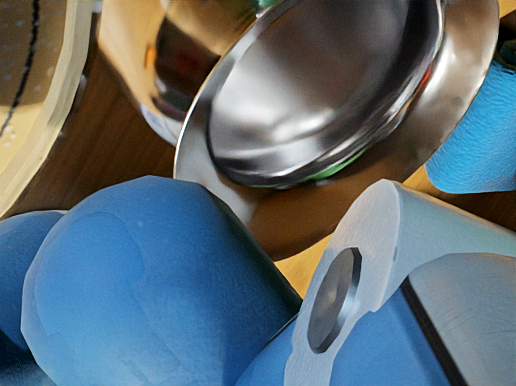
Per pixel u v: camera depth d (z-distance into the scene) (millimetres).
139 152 323
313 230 254
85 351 84
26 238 120
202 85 199
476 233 69
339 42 284
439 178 409
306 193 251
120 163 321
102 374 85
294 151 265
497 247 69
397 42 271
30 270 90
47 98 141
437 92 256
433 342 55
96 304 83
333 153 259
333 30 286
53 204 315
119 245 85
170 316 84
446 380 51
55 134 142
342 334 66
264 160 261
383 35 275
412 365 55
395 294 62
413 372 54
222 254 88
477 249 67
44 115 142
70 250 85
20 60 135
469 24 244
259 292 90
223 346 87
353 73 279
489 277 60
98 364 84
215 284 87
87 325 83
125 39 225
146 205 88
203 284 86
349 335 63
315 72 284
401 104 258
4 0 128
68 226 88
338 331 67
